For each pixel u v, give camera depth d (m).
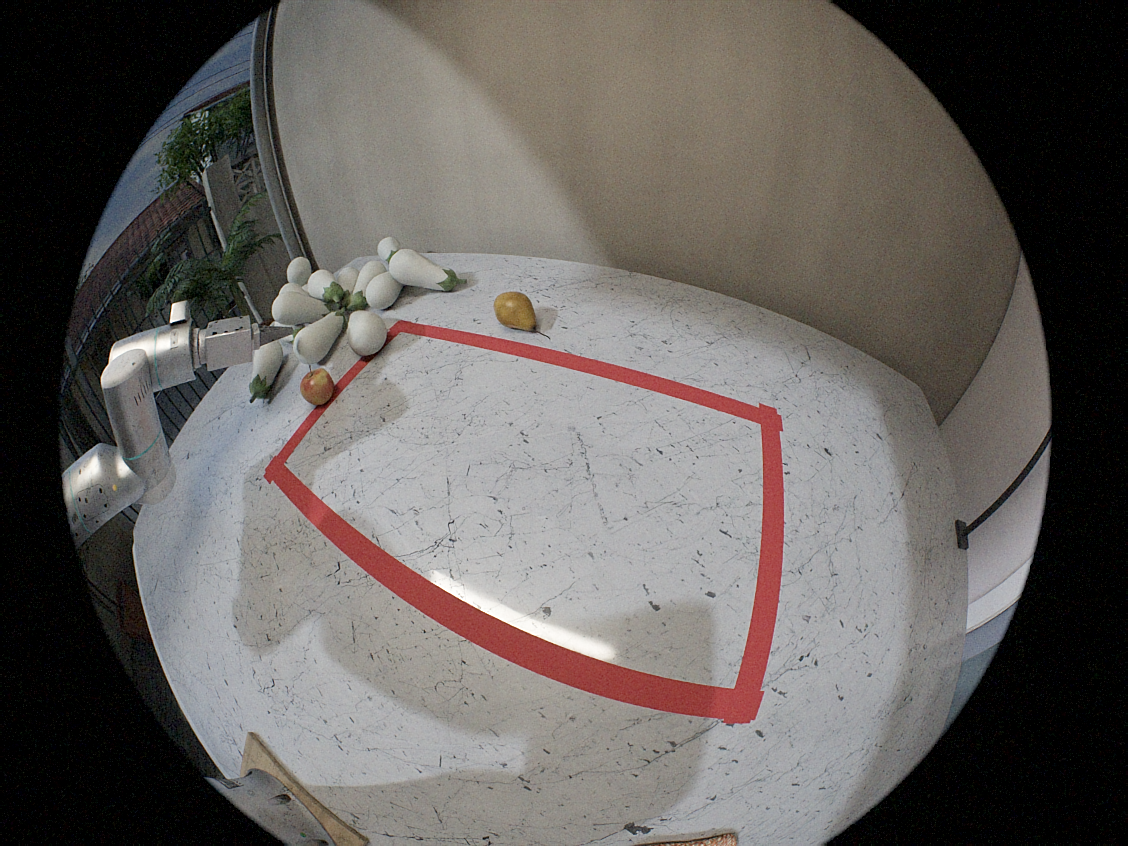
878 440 0.334
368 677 0.194
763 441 0.352
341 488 0.328
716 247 0.569
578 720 0.181
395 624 0.234
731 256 0.567
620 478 0.332
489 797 0.123
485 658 0.220
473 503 0.319
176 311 0.181
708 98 0.320
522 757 0.157
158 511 0.251
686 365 0.444
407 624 0.235
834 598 0.211
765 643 0.203
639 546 0.284
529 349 0.475
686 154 0.441
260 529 0.281
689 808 0.097
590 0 0.188
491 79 0.409
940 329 0.311
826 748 0.091
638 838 0.079
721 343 0.480
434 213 0.768
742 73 0.237
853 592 0.207
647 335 0.492
